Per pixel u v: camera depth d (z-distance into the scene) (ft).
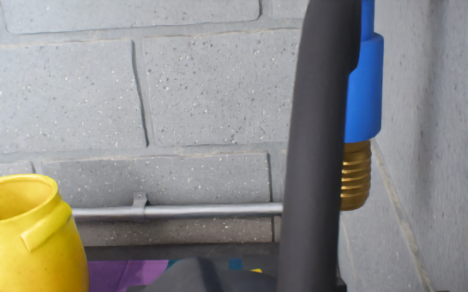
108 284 2.935
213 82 2.871
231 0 2.698
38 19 2.800
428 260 0.894
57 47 2.852
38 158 3.135
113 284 2.932
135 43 2.828
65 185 3.180
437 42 0.794
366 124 0.760
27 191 2.682
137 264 3.079
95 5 2.752
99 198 3.200
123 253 3.190
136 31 2.803
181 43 2.800
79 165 3.121
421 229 0.934
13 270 2.281
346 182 0.806
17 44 2.872
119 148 3.063
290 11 2.699
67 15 2.782
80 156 3.112
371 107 0.755
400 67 1.051
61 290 2.422
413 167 0.975
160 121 2.979
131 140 3.039
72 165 3.124
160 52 2.826
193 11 2.732
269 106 2.903
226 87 2.877
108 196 3.190
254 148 3.018
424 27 0.863
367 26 0.725
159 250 3.192
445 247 0.794
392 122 1.151
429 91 0.848
